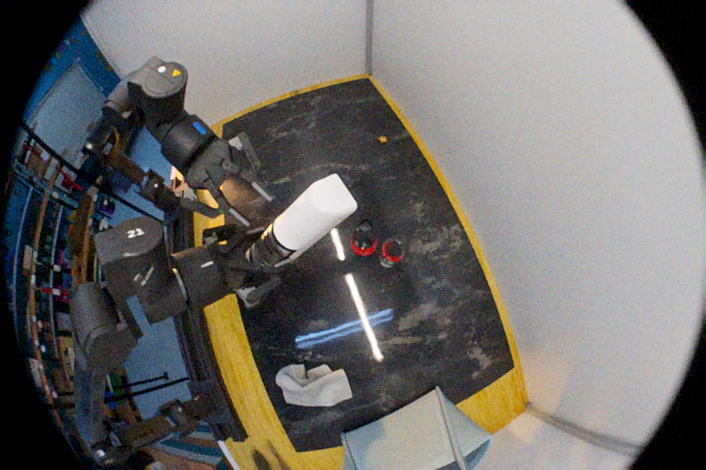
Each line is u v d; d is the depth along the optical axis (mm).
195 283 182
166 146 179
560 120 198
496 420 396
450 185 612
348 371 469
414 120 658
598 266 197
